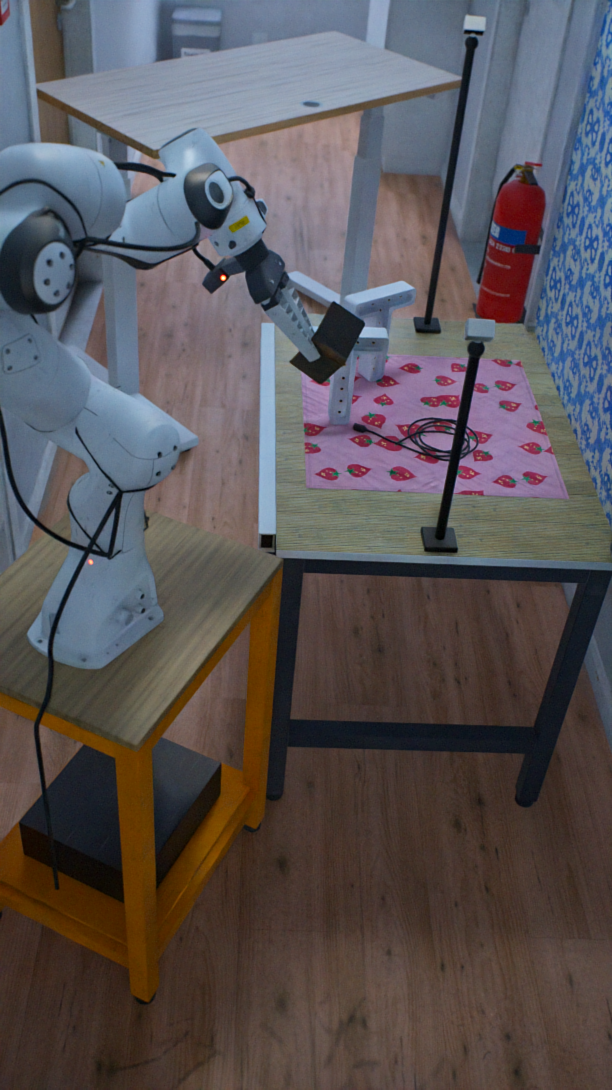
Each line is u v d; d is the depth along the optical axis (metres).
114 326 3.336
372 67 3.424
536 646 2.790
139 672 1.622
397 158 5.263
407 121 5.147
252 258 1.649
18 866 2.027
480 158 4.503
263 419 2.222
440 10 4.837
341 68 3.395
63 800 2.025
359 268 3.961
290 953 2.089
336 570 1.942
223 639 1.700
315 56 3.476
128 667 1.628
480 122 4.421
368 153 3.686
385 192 5.108
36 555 1.813
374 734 2.237
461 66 4.950
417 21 4.866
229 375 3.736
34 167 1.230
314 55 3.484
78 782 2.059
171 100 3.057
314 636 2.768
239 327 4.005
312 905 2.172
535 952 2.123
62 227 1.223
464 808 2.380
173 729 2.503
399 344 2.494
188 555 1.837
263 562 1.835
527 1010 2.030
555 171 3.284
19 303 1.201
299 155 5.414
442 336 2.537
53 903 1.972
